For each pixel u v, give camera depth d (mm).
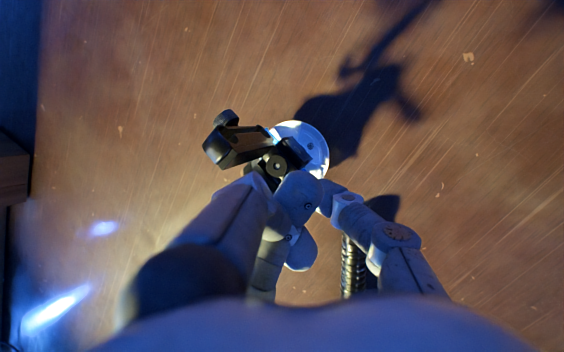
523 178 201
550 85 182
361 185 247
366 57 218
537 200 201
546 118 187
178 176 324
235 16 248
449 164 216
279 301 318
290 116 254
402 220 241
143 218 367
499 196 210
